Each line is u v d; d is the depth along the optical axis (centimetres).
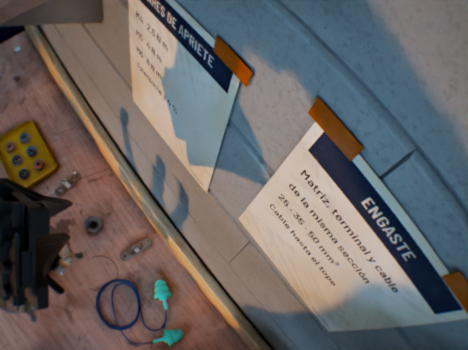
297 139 24.7
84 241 68.8
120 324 64.4
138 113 48.5
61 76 72.2
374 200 21.3
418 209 19.1
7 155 71.2
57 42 68.3
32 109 76.7
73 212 70.4
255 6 20.6
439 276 19.8
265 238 37.0
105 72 51.0
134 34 35.5
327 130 21.3
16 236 24.0
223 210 42.7
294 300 40.8
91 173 74.1
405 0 13.3
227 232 45.8
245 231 40.8
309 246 30.7
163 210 67.3
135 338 63.9
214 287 62.7
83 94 71.7
